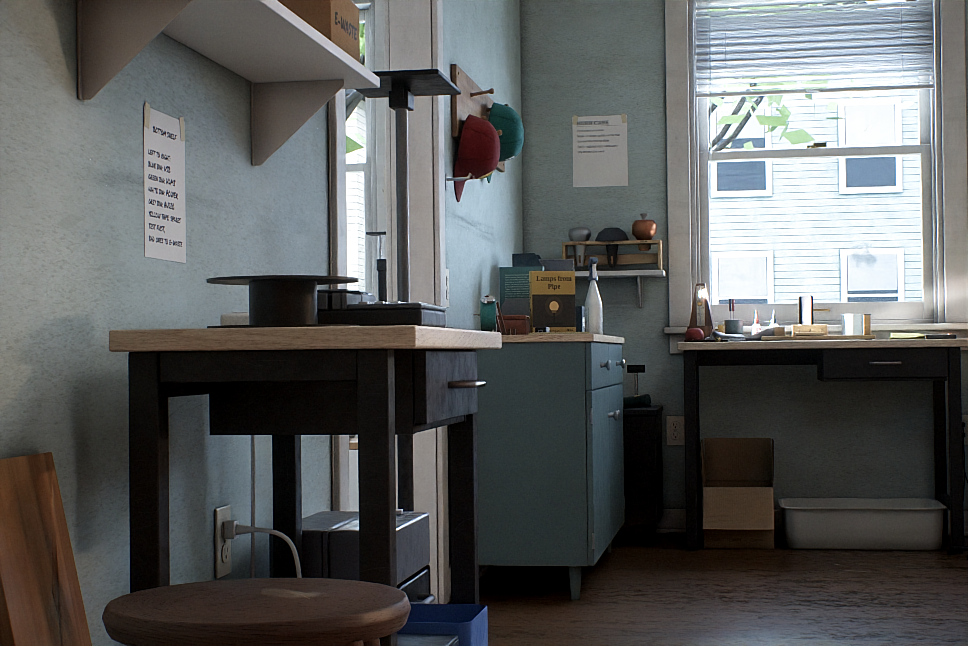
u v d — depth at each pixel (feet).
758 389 20.077
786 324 20.226
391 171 14.679
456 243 15.779
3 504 5.873
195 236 8.245
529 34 20.627
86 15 6.831
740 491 18.568
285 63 8.631
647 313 20.321
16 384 6.197
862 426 19.861
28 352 6.304
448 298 15.166
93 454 6.916
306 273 10.331
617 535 20.062
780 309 20.249
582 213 20.477
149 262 7.601
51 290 6.522
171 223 7.894
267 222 9.499
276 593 5.553
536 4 20.618
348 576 8.731
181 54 8.081
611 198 20.419
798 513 18.396
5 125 6.139
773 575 16.318
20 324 6.238
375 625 5.145
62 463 6.602
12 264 6.178
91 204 6.935
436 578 14.550
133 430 6.620
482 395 14.905
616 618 13.776
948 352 18.009
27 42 6.340
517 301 17.213
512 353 14.865
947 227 19.674
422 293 14.613
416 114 14.648
